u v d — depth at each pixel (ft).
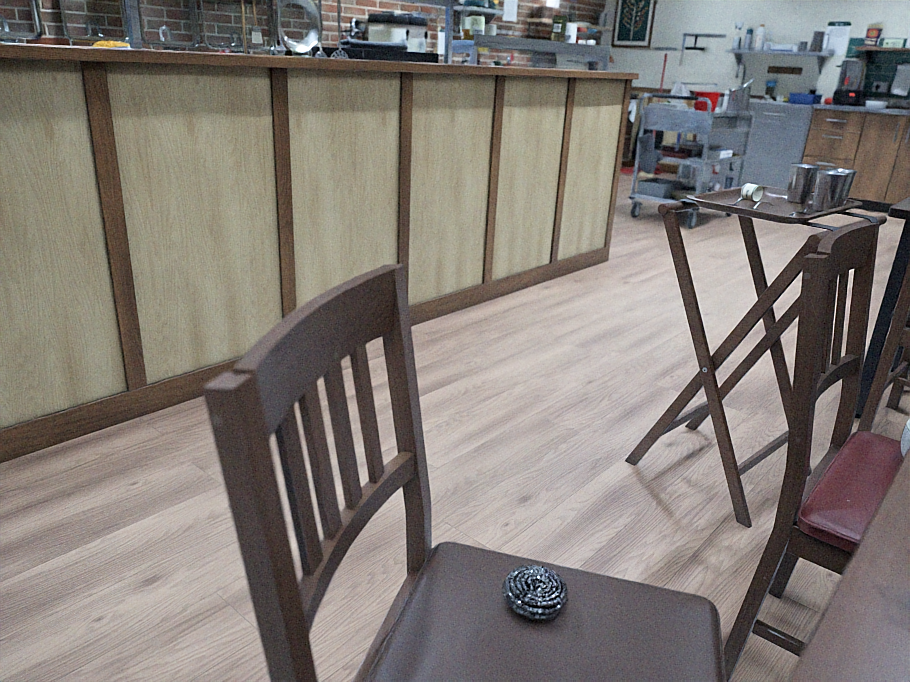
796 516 3.917
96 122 6.275
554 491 6.516
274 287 8.305
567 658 2.770
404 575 5.359
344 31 18.113
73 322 6.660
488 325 10.526
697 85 25.739
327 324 2.459
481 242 11.074
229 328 7.994
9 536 5.547
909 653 1.608
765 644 4.892
